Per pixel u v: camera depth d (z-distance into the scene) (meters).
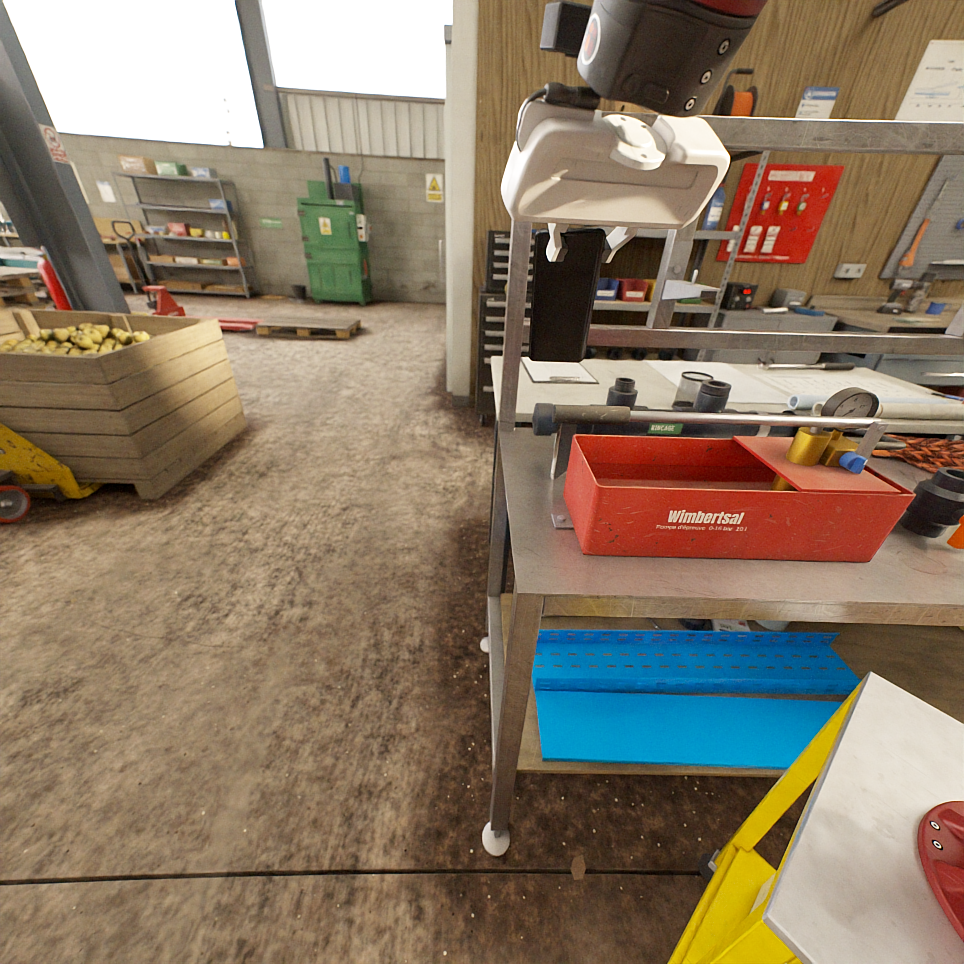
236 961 0.869
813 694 1.101
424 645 1.518
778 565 0.650
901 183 2.853
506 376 0.983
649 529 0.622
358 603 1.676
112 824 1.051
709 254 3.044
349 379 4.162
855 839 0.448
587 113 0.322
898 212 2.938
